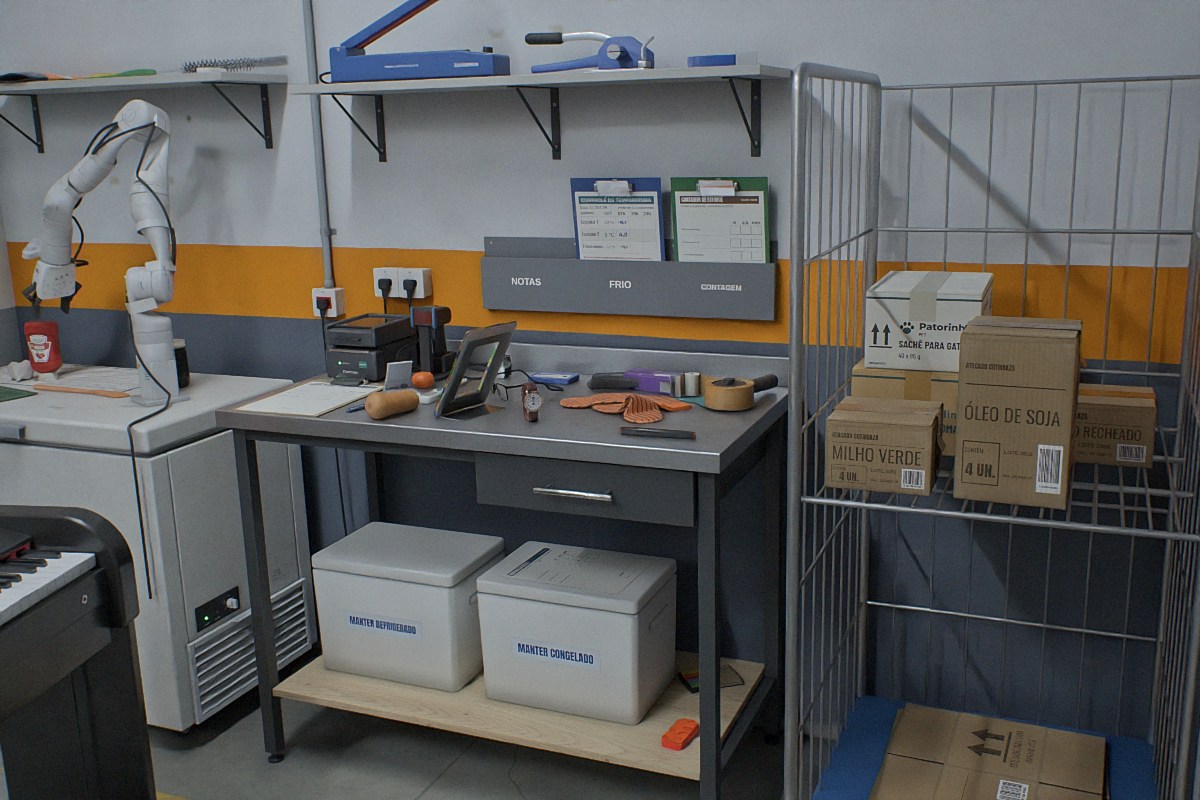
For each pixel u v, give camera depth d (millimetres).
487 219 2943
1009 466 1900
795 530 1995
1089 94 2353
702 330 2786
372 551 2858
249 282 3277
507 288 2935
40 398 3032
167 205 2926
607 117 2760
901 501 2689
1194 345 2174
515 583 2633
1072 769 2397
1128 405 2077
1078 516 2544
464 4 2838
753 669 2842
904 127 2505
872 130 2472
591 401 2568
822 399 2709
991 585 2651
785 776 2108
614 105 2747
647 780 2736
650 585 2603
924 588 2714
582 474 2320
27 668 1958
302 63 3052
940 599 2705
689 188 2673
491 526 3143
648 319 2833
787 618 2038
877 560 2743
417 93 2941
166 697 2862
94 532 2151
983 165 2461
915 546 2700
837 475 2014
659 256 2759
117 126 2899
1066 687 2636
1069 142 2387
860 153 2332
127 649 2232
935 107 2472
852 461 1999
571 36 2620
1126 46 2309
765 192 2608
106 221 3431
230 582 2997
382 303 3120
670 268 2755
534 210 2887
